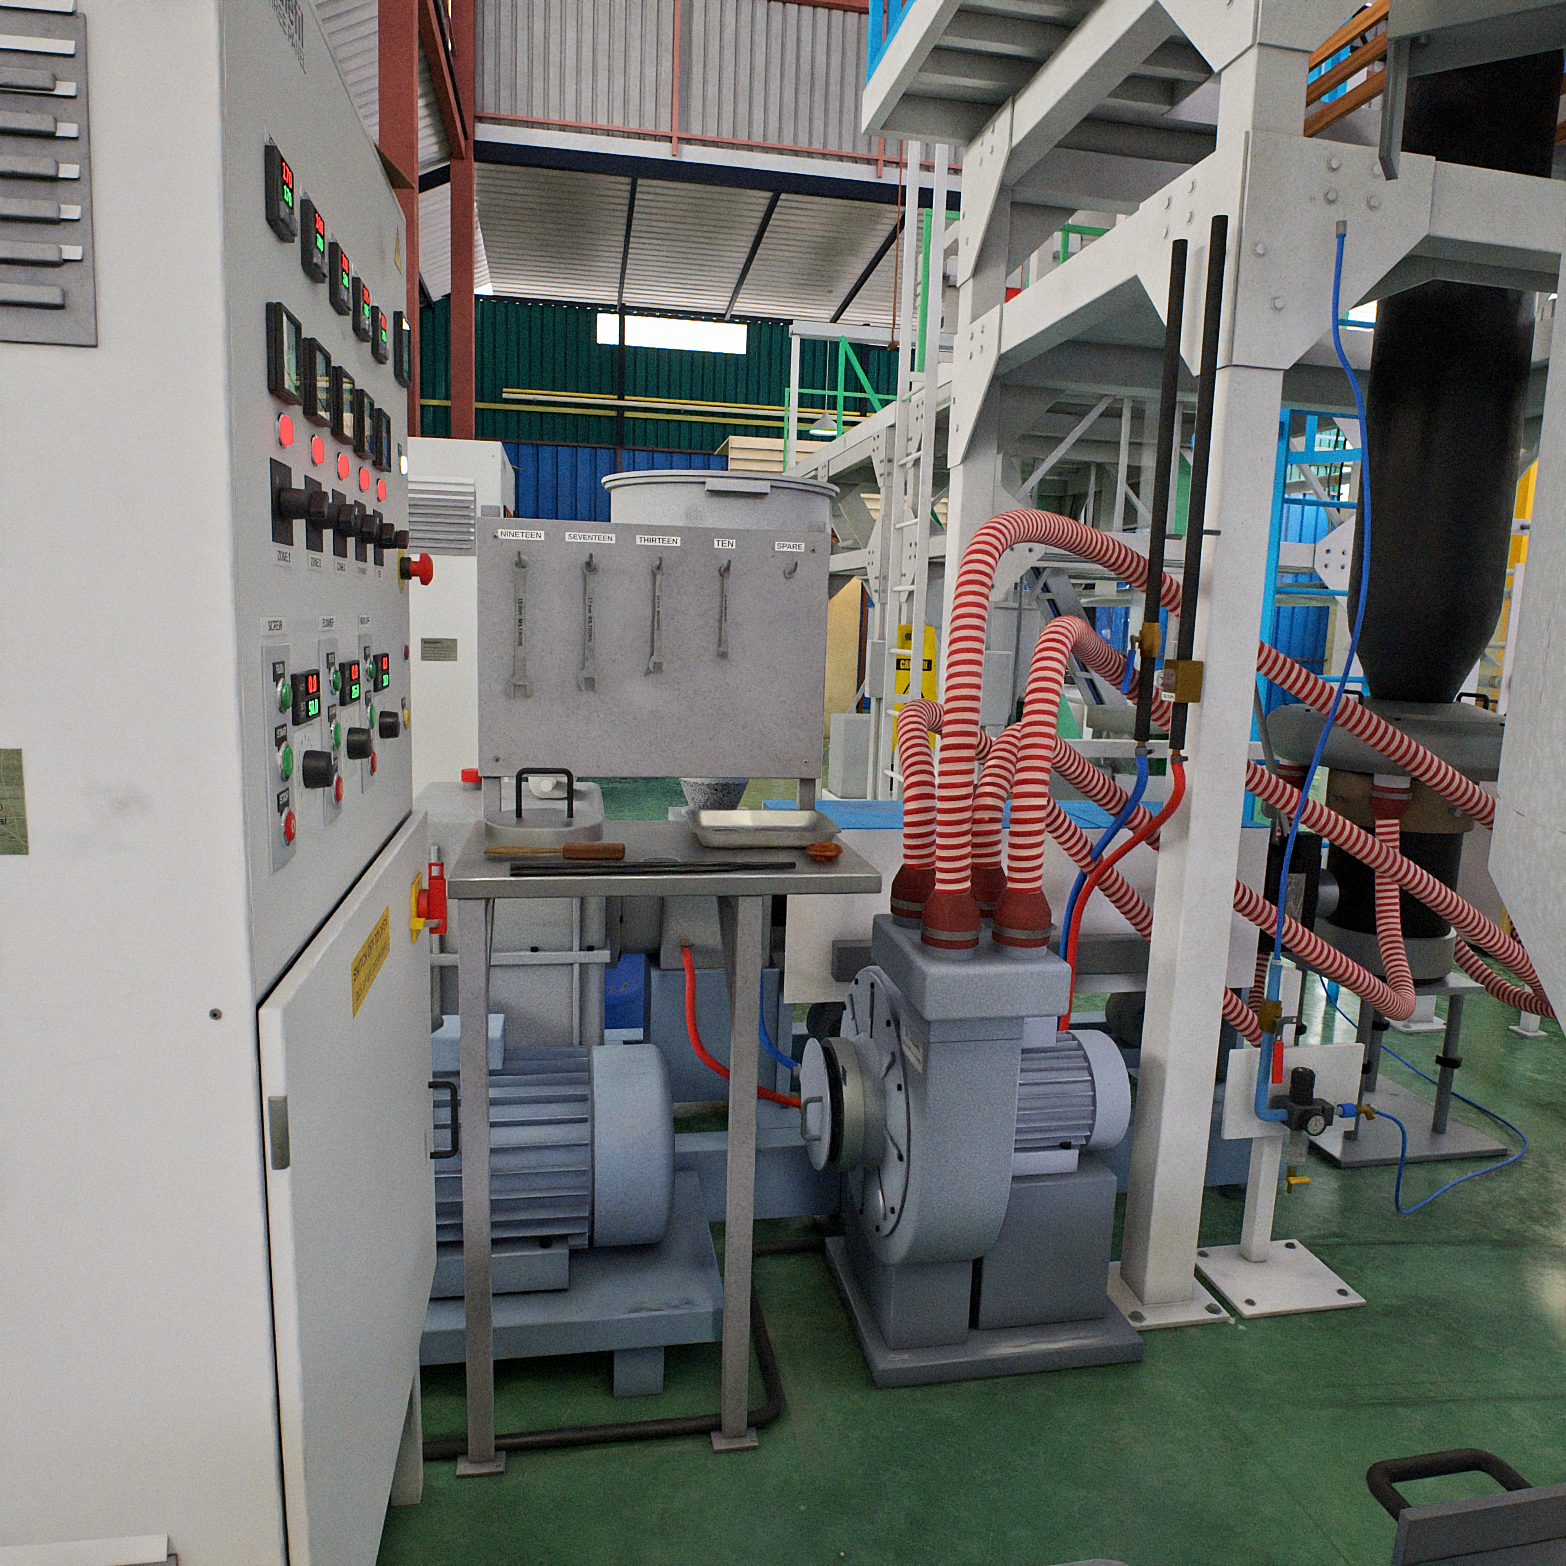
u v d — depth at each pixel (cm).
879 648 583.9
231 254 65.1
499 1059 181.6
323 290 89.4
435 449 308.8
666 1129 180.3
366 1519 99.1
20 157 60.0
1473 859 454.9
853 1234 209.9
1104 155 297.8
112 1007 69.1
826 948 237.1
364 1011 99.9
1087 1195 191.8
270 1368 74.8
